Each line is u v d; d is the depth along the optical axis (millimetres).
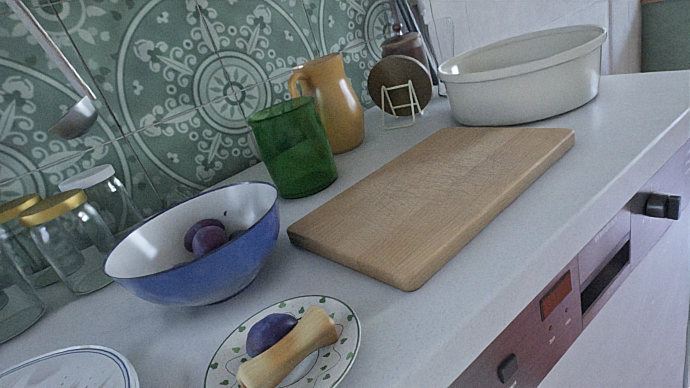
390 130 730
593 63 542
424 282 325
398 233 373
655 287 574
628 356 561
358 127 679
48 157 606
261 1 746
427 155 522
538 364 394
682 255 622
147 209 699
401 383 253
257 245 354
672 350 692
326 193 557
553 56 509
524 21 1159
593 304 447
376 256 350
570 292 406
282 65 793
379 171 522
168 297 336
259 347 284
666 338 656
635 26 1599
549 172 428
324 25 830
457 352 281
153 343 365
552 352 407
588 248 411
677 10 1561
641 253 503
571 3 1280
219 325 360
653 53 1685
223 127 749
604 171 398
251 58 755
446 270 335
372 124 801
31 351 416
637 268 517
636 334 563
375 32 906
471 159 471
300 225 449
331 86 643
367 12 884
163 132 691
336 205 468
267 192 436
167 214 454
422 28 954
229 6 715
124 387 282
